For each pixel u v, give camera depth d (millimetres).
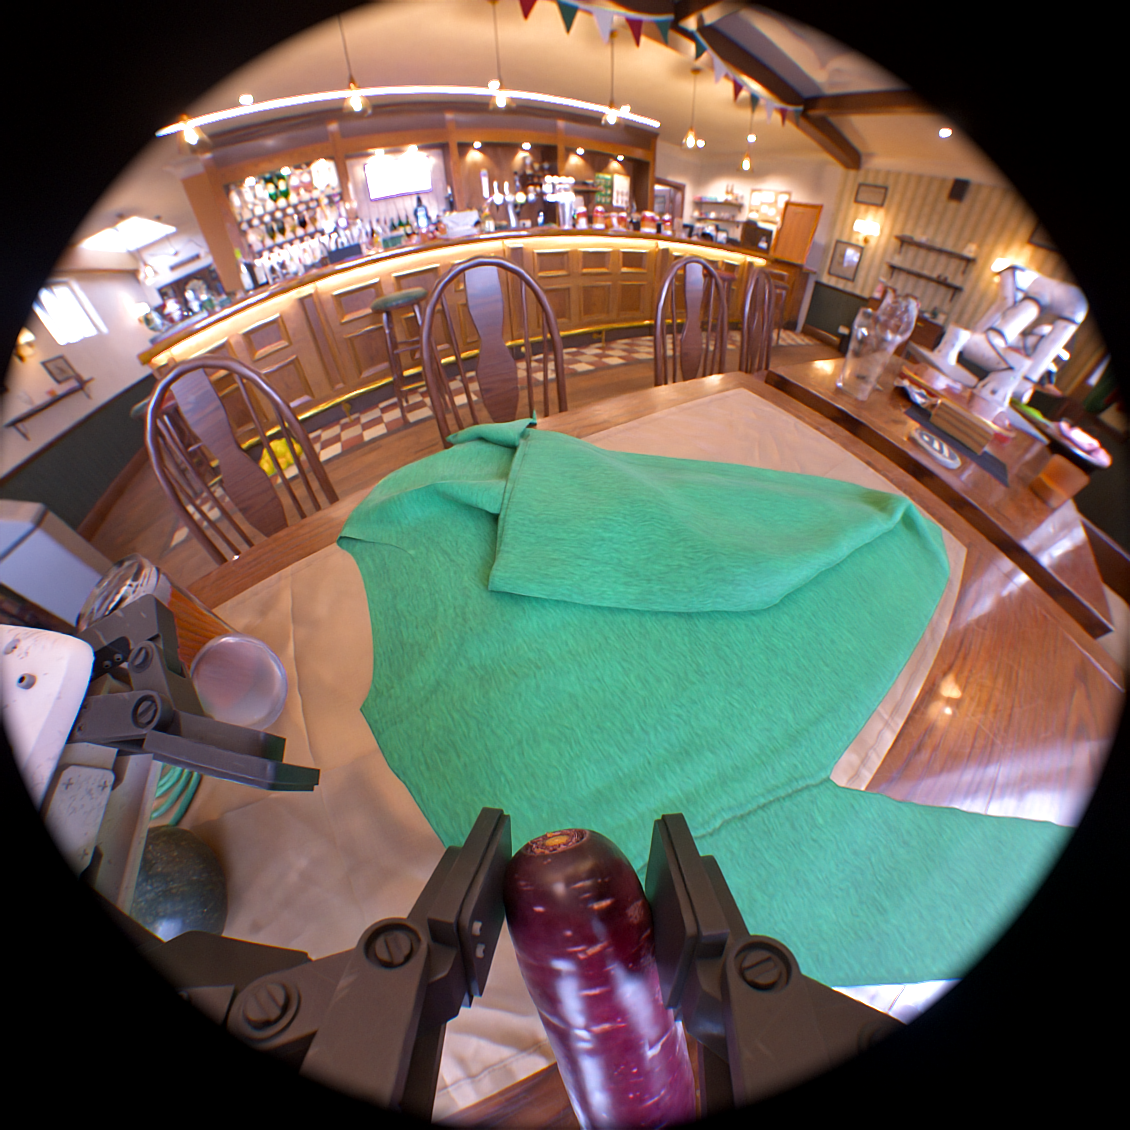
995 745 105
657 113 2017
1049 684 114
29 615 706
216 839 97
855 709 140
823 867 93
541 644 182
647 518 211
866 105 908
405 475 282
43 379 1020
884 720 135
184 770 117
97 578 944
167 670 58
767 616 185
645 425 329
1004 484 294
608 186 3243
